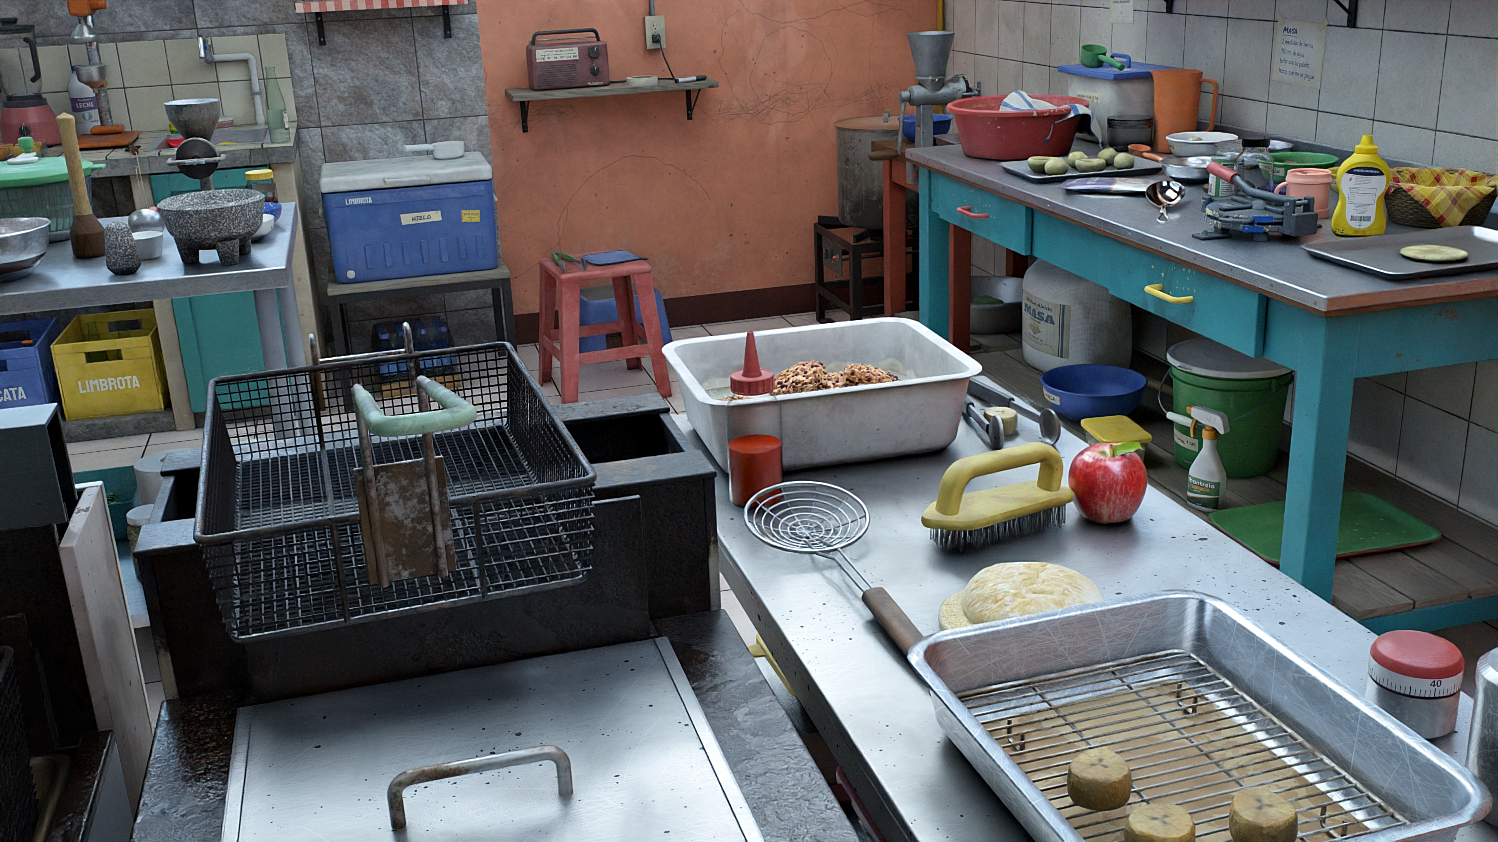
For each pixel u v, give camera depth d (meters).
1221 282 2.625
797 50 5.346
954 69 5.421
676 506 1.163
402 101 5.015
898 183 4.658
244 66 4.824
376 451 1.228
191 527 1.093
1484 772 0.904
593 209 5.320
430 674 1.115
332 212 4.544
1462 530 2.913
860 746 1.028
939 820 0.940
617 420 1.353
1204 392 3.181
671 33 5.199
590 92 4.948
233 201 2.789
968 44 5.270
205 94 4.818
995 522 1.331
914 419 1.550
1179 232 2.823
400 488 0.893
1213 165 2.894
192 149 3.114
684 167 5.366
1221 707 1.005
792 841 0.891
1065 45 4.558
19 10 4.605
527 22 5.048
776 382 1.663
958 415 1.569
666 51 5.214
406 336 1.229
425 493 0.900
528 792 0.949
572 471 1.007
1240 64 3.673
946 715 0.999
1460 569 2.743
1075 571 1.211
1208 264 2.627
